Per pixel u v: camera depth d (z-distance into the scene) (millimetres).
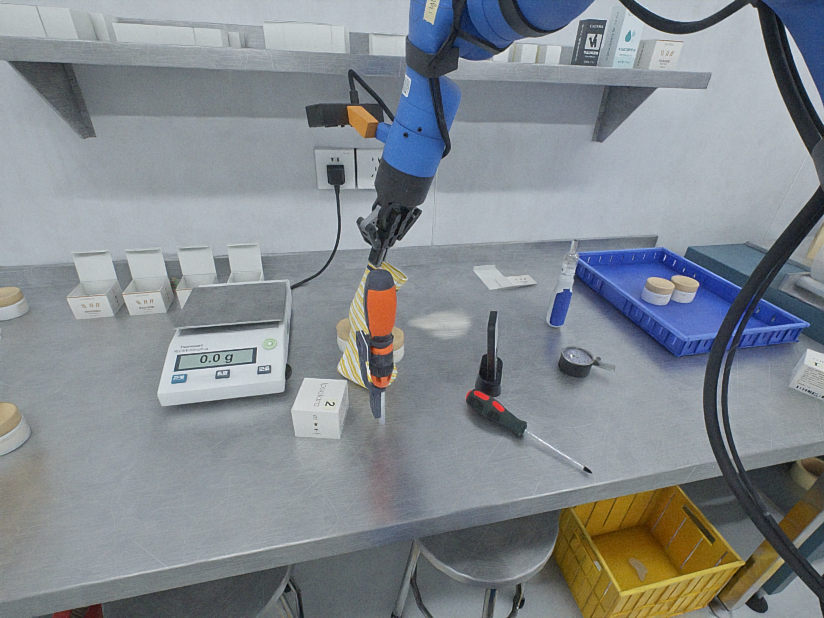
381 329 490
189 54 606
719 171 1165
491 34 366
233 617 607
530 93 938
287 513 471
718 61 998
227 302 722
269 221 954
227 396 607
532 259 1137
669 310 905
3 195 812
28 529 443
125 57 592
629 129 1038
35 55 569
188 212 905
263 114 840
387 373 532
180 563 420
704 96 1037
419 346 762
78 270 810
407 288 959
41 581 400
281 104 838
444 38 413
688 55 974
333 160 884
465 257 1095
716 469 572
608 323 860
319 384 586
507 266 1090
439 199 1020
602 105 985
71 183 827
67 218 858
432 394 652
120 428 567
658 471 542
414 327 817
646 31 925
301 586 1073
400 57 669
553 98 955
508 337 800
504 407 601
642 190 1140
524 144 996
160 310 822
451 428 592
